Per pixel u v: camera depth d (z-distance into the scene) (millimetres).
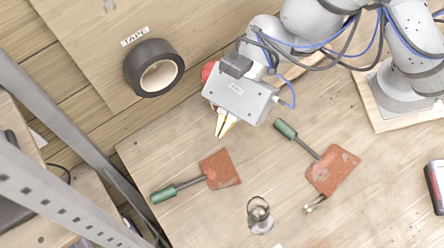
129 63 971
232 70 856
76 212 656
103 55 956
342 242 1107
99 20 877
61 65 939
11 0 762
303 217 1142
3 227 720
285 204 1160
